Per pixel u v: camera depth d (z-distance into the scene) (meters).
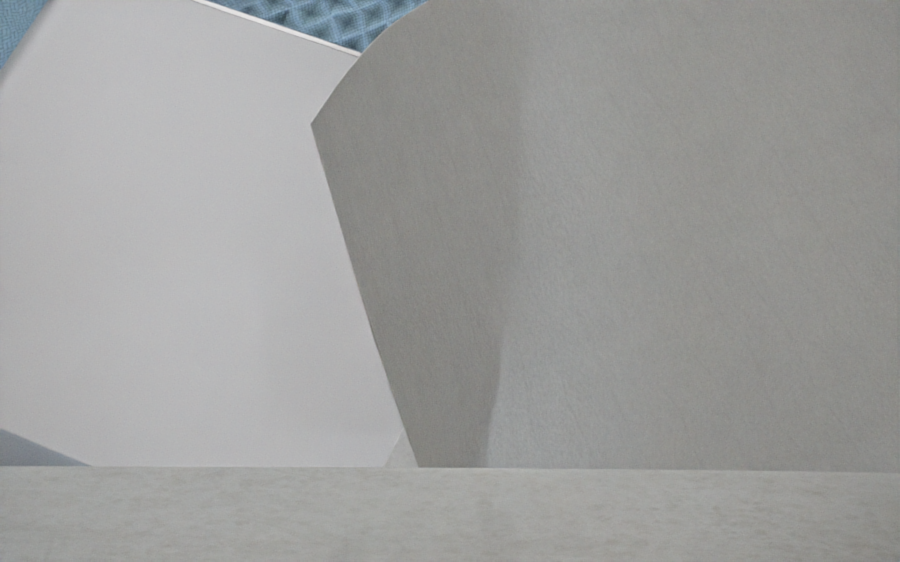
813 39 0.213
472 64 0.169
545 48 0.182
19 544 0.079
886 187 0.211
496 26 0.175
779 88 0.208
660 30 0.199
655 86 0.196
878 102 0.215
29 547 0.079
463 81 0.167
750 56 0.207
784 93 0.208
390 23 0.298
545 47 0.182
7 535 0.080
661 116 0.195
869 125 0.213
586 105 0.186
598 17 0.191
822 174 0.207
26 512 0.083
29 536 0.080
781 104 0.207
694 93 0.200
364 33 0.297
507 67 0.175
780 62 0.209
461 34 0.169
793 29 0.212
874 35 0.218
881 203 0.210
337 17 0.299
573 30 0.187
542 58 0.181
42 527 0.081
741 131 0.203
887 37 0.219
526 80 0.178
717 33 0.205
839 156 0.209
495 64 0.173
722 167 0.199
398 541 0.080
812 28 0.214
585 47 0.188
